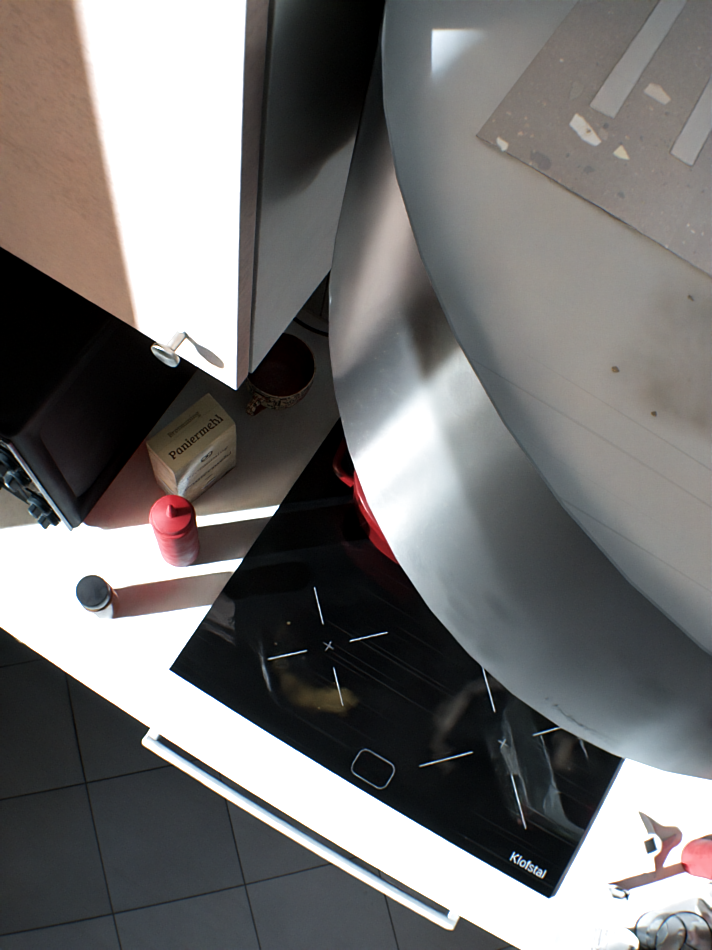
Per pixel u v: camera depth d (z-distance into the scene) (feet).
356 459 1.639
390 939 6.125
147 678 3.680
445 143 1.126
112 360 3.088
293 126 1.511
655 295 1.094
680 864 3.703
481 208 1.100
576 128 1.160
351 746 3.687
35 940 5.802
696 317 1.092
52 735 6.279
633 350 1.063
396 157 1.108
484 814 3.663
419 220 1.081
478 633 1.466
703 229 1.134
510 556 1.154
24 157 1.808
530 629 1.262
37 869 5.964
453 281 1.059
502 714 3.809
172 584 3.820
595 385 1.040
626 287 1.091
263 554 3.899
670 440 1.030
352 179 1.424
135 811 6.191
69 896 5.936
